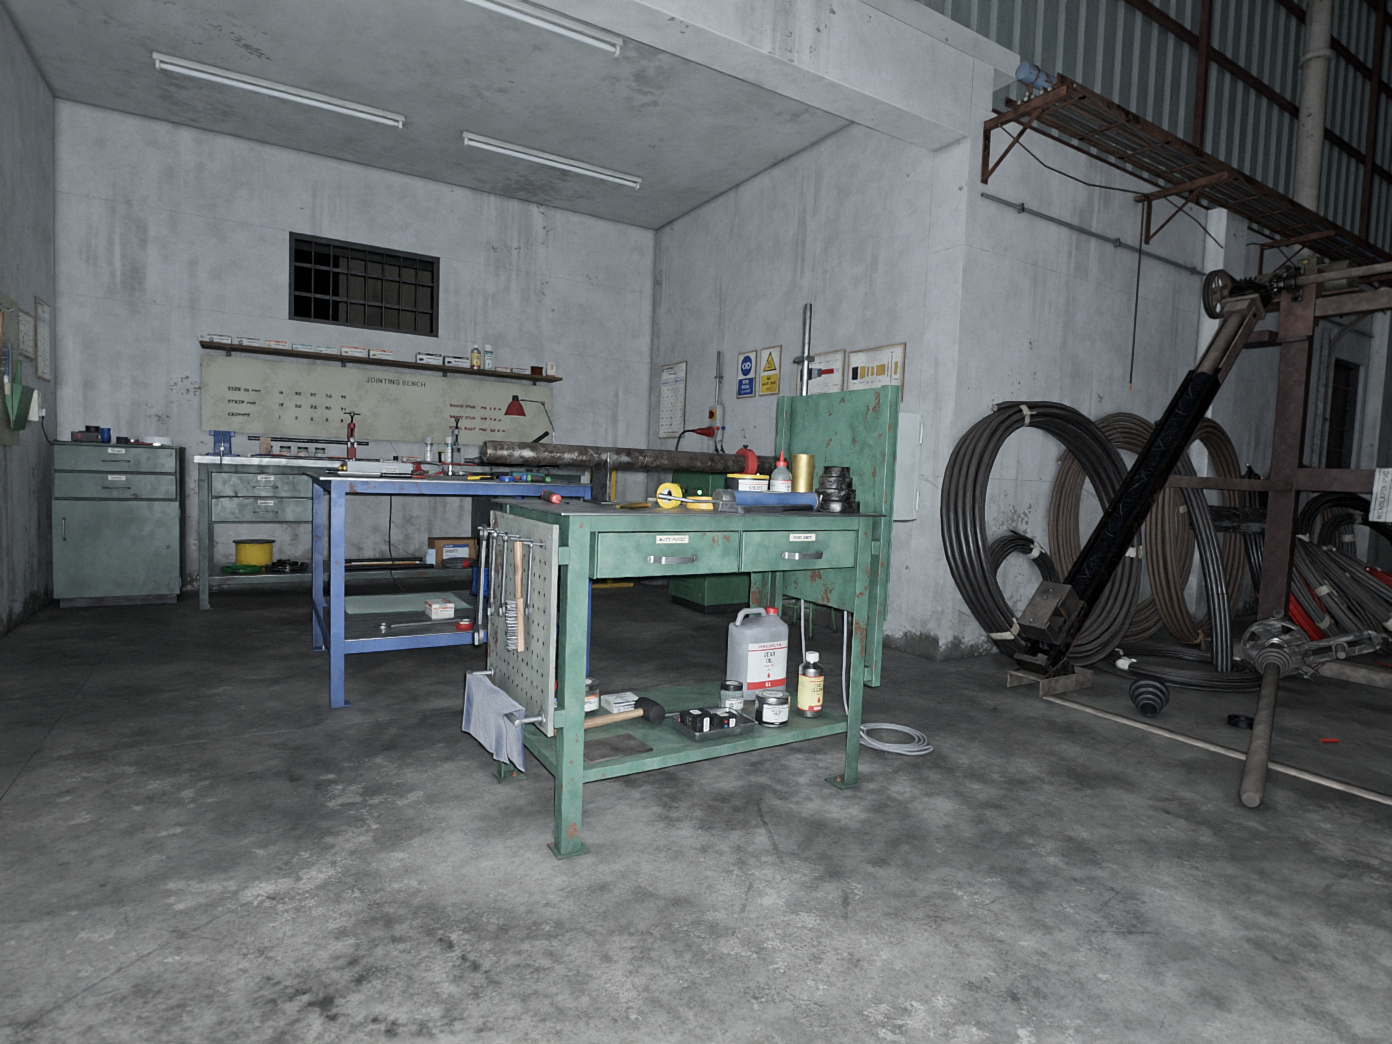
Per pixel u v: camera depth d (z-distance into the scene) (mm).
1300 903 1660
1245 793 2159
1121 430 4393
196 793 1987
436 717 2671
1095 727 2852
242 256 4889
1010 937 1504
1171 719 2985
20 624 3757
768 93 4027
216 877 1596
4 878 1547
